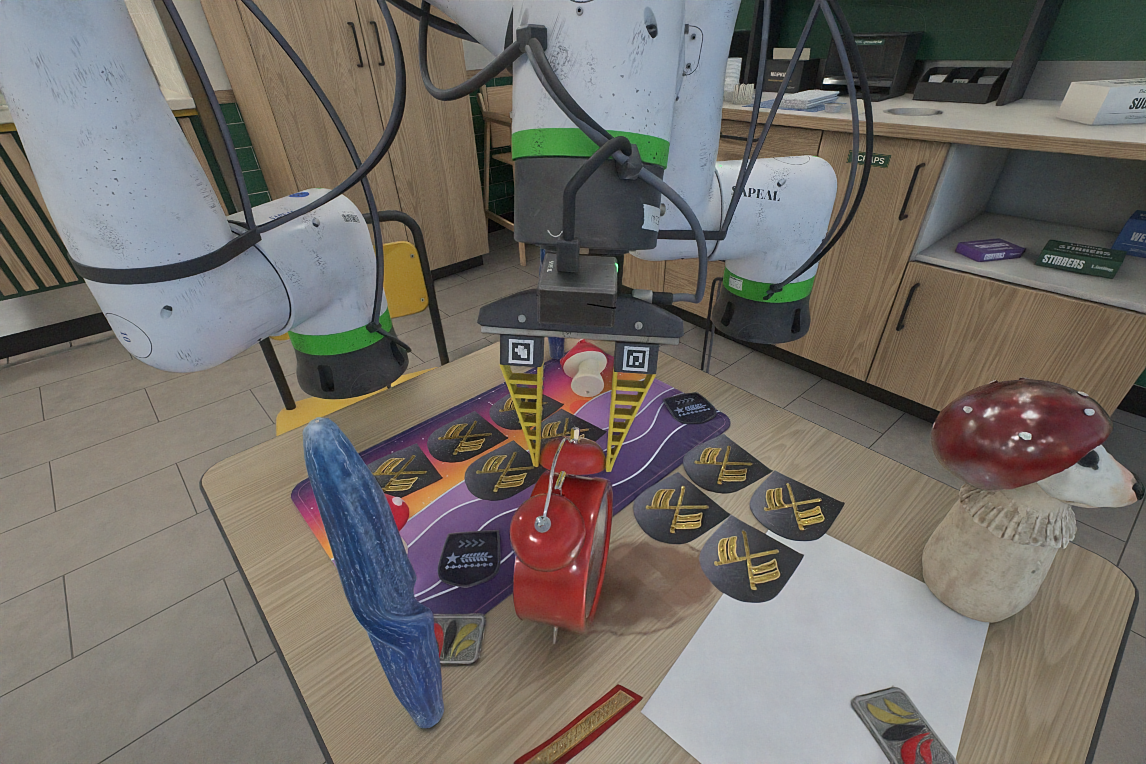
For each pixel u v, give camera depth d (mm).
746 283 805
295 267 594
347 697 414
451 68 2477
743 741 381
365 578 283
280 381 1180
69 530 1553
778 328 820
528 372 780
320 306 650
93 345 2444
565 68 299
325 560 519
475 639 446
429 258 2798
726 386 740
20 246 2210
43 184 437
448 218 2775
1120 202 1658
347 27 2149
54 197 439
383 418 702
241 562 521
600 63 296
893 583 481
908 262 1625
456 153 2659
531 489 586
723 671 421
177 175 465
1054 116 1463
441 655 436
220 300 523
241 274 544
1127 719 1082
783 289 789
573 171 316
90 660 1235
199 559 1452
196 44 2280
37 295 2312
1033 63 1652
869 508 554
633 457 624
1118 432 1772
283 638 455
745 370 2133
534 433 422
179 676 1196
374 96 2313
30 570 1444
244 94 2294
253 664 1211
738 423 673
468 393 744
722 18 544
